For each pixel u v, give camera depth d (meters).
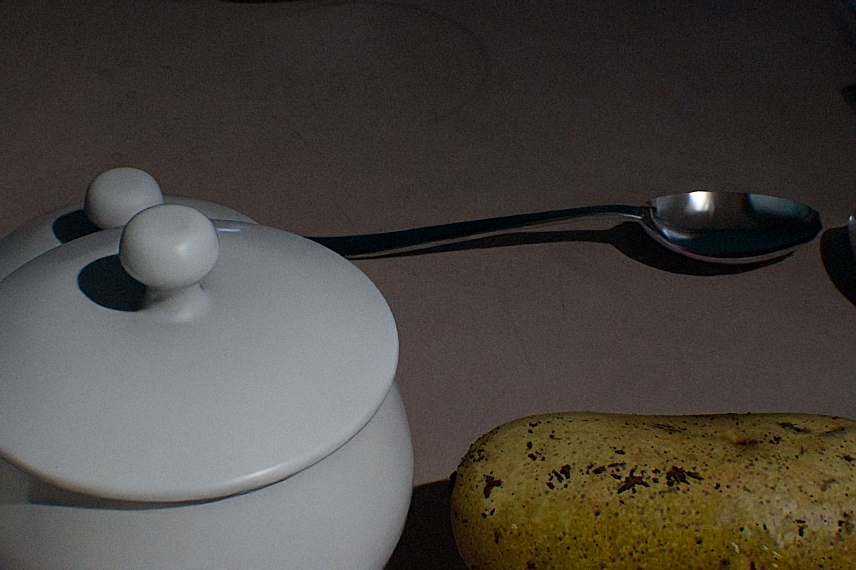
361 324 0.401
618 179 0.563
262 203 0.553
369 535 0.397
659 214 0.537
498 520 0.412
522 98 0.595
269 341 0.389
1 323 0.399
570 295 0.522
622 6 0.637
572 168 0.567
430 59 0.611
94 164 0.567
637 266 0.532
